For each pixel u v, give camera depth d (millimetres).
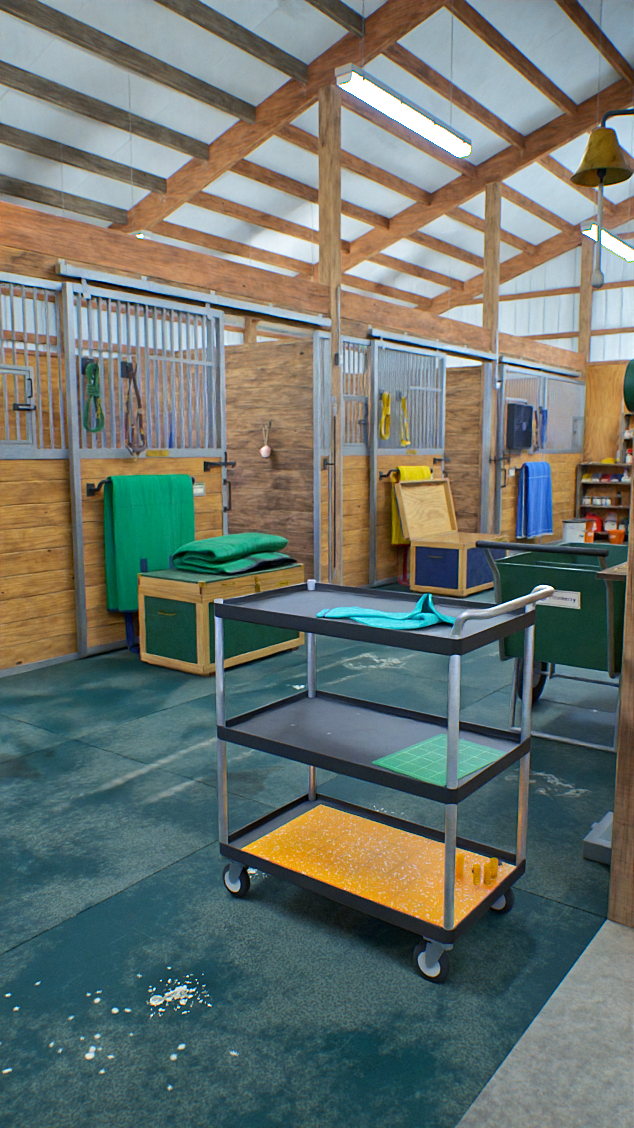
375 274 11616
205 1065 1721
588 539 10888
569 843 2701
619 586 3269
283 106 6978
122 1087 1659
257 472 7593
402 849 2347
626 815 2188
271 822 2527
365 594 2481
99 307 4975
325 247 6852
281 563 5218
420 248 11122
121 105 6691
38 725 3879
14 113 6447
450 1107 1607
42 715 4026
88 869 2538
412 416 7978
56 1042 1787
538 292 12177
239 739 2255
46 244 4733
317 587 2590
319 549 7044
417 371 8131
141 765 3385
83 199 7846
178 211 8566
